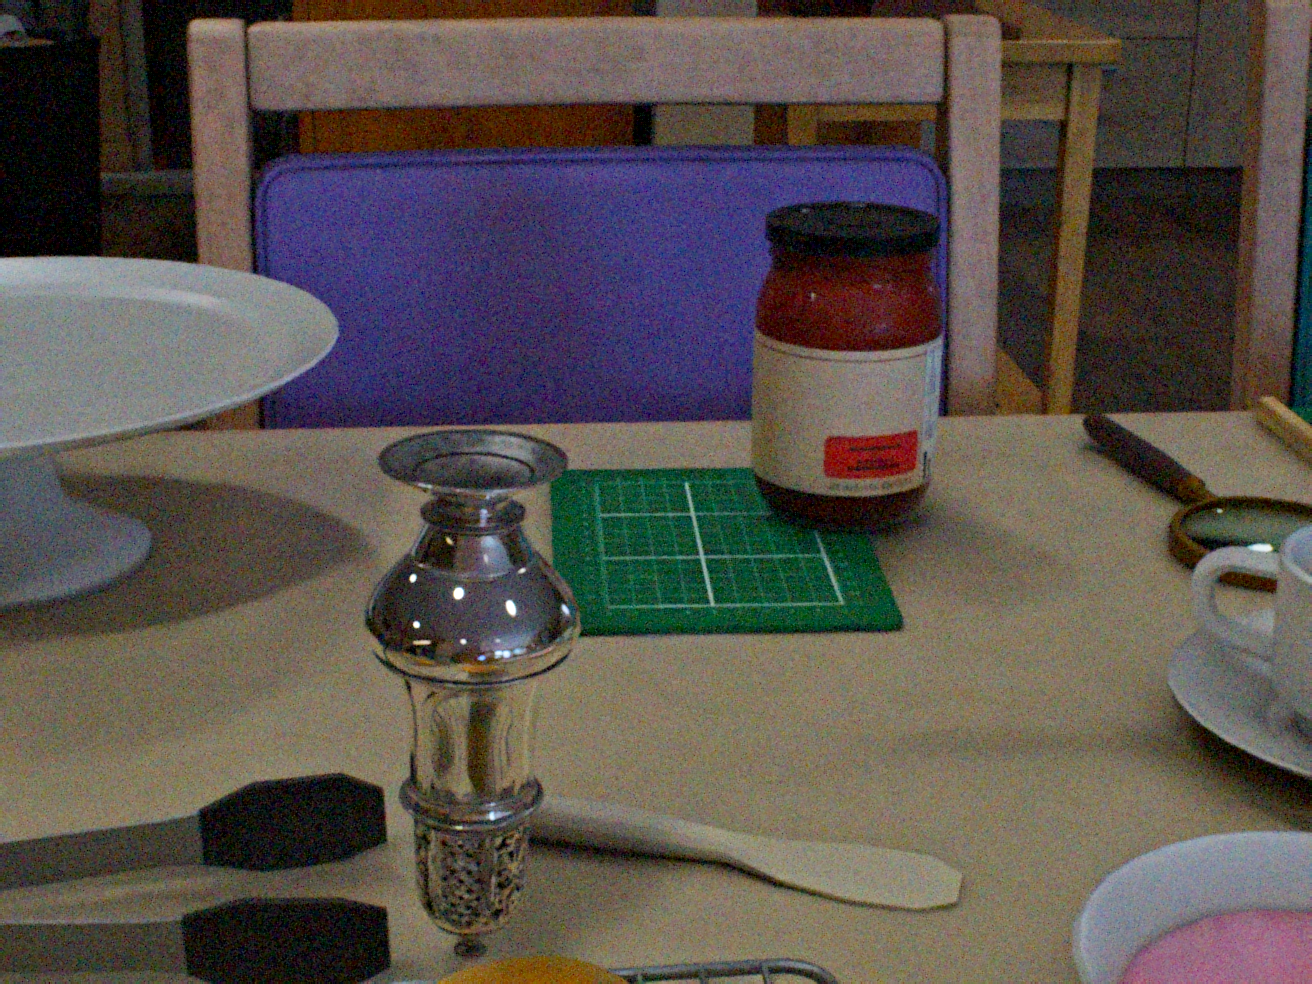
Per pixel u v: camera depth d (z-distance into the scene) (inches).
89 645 28.54
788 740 25.90
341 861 22.91
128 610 29.74
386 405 42.06
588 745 25.72
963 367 43.69
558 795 23.41
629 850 23.01
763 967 19.69
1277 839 20.25
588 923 21.71
